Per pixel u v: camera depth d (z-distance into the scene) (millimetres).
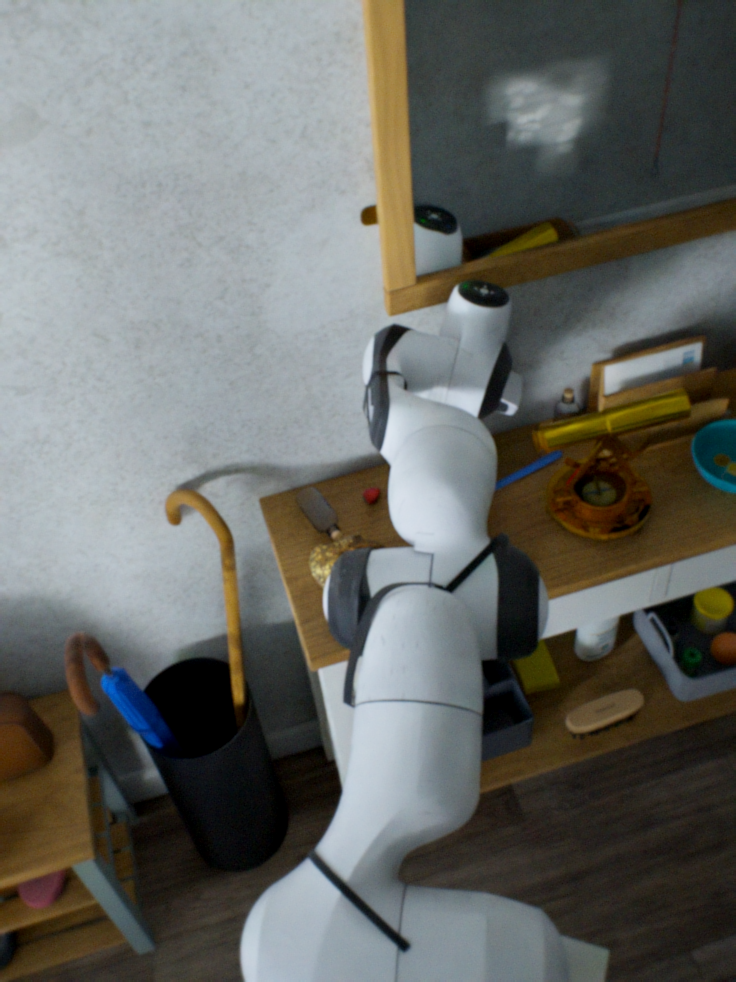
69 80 1034
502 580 916
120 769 2007
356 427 1513
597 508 1413
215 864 1956
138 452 1423
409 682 807
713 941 1809
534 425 1612
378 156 1173
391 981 725
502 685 1872
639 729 1885
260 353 1360
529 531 1464
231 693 1821
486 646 923
